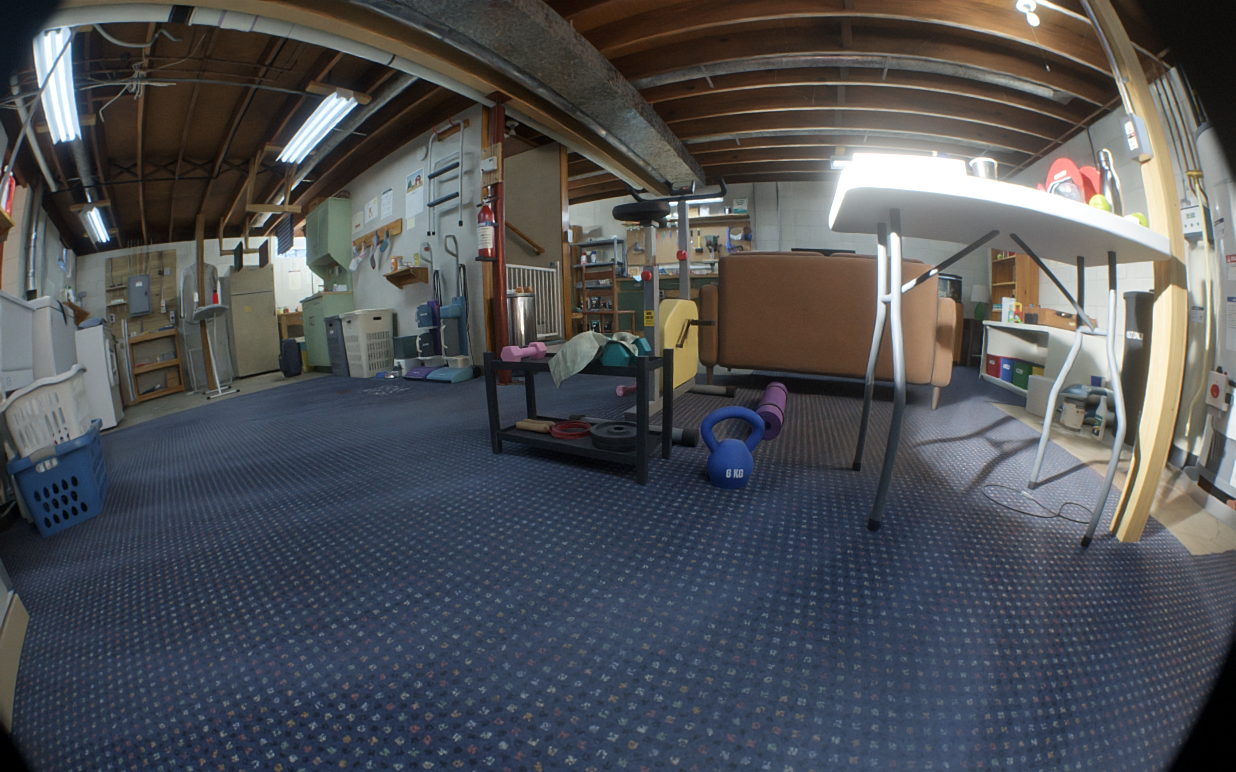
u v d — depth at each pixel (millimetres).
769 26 1537
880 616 450
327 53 1368
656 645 474
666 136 2821
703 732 331
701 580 607
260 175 2773
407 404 1984
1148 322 534
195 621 373
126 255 2342
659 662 443
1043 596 338
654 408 1495
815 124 2506
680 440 1258
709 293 1990
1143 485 272
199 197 2572
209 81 944
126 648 237
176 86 909
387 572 619
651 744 322
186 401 2570
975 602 404
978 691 256
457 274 2618
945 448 1060
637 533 766
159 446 1229
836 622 463
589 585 611
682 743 320
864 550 621
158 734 153
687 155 3360
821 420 1475
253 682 314
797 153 3271
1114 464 326
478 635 492
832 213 780
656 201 1199
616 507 877
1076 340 482
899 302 639
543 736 335
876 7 950
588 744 326
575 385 2341
